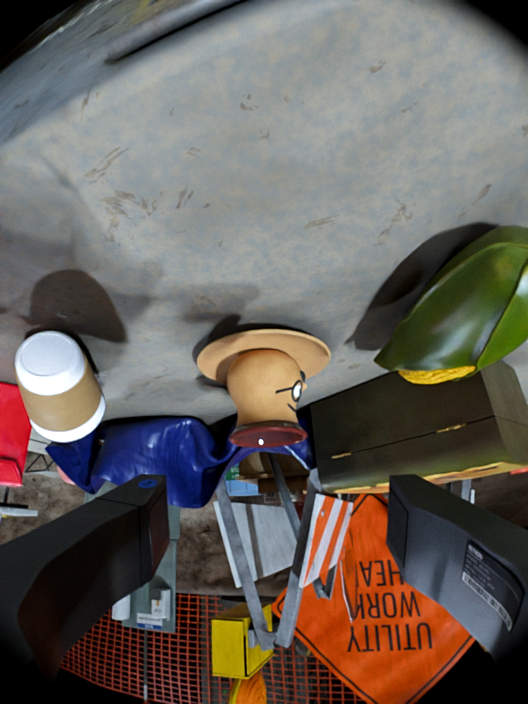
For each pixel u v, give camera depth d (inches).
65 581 2.85
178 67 4.32
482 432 10.59
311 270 8.23
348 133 5.27
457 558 3.14
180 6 4.11
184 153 5.47
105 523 3.39
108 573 3.39
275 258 7.81
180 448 18.37
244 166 5.75
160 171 5.74
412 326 8.58
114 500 3.86
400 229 7.15
